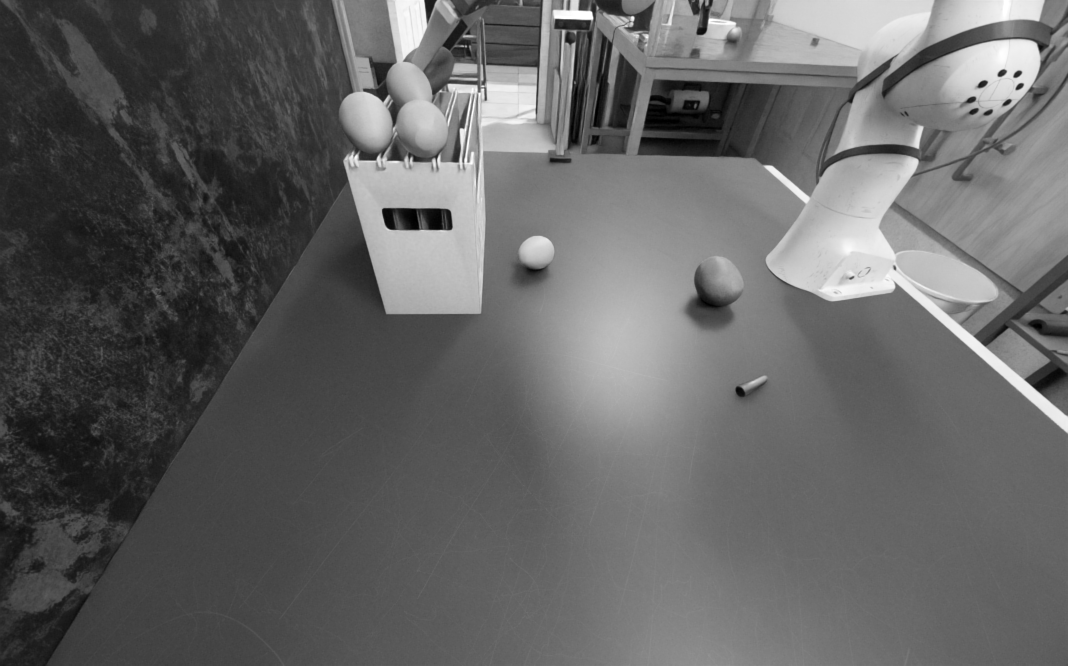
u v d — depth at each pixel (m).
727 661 0.349
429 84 0.574
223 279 0.540
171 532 0.403
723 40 1.808
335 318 0.633
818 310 0.700
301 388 0.535
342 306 0.653
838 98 2.231
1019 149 1.413
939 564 0.413
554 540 0.413
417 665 0.338
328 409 0.513
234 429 0.487
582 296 0.699
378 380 0.550
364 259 0.748
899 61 0.539
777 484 0.468
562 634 0.358
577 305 0.681
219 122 0.534
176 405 0.461
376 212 0.522
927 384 0.589
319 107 0.827
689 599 0.381
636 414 0.529
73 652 0.335
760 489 0.462
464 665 0.340
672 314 0.675
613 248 0.813
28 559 0.317
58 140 0.340
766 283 0.750
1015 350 1.431
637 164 1.128
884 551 0.420
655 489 0.457
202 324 0.502
